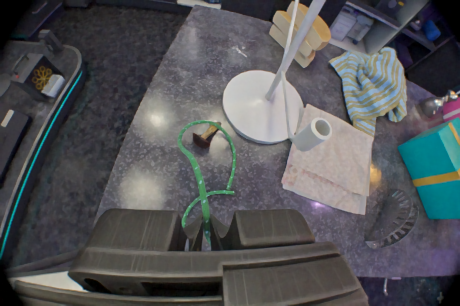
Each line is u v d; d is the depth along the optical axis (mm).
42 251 759
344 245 280
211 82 339
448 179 265
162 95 316
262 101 306
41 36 848
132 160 274
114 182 260
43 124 848
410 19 958
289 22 348
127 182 263
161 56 1236
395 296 942
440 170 278
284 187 295
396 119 371
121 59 1185
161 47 1263
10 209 695
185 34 371
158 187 268
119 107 1072
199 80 337
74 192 884
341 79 398
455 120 294
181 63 344
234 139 309
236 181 288
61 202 855
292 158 307
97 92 1082
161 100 313
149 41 1268
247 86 320
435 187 294
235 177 290
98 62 1153
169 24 1352
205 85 335
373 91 338
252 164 301
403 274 276
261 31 408
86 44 1191
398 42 1468
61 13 1246
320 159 303
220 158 296
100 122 1025
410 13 955
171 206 263
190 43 364
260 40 396
